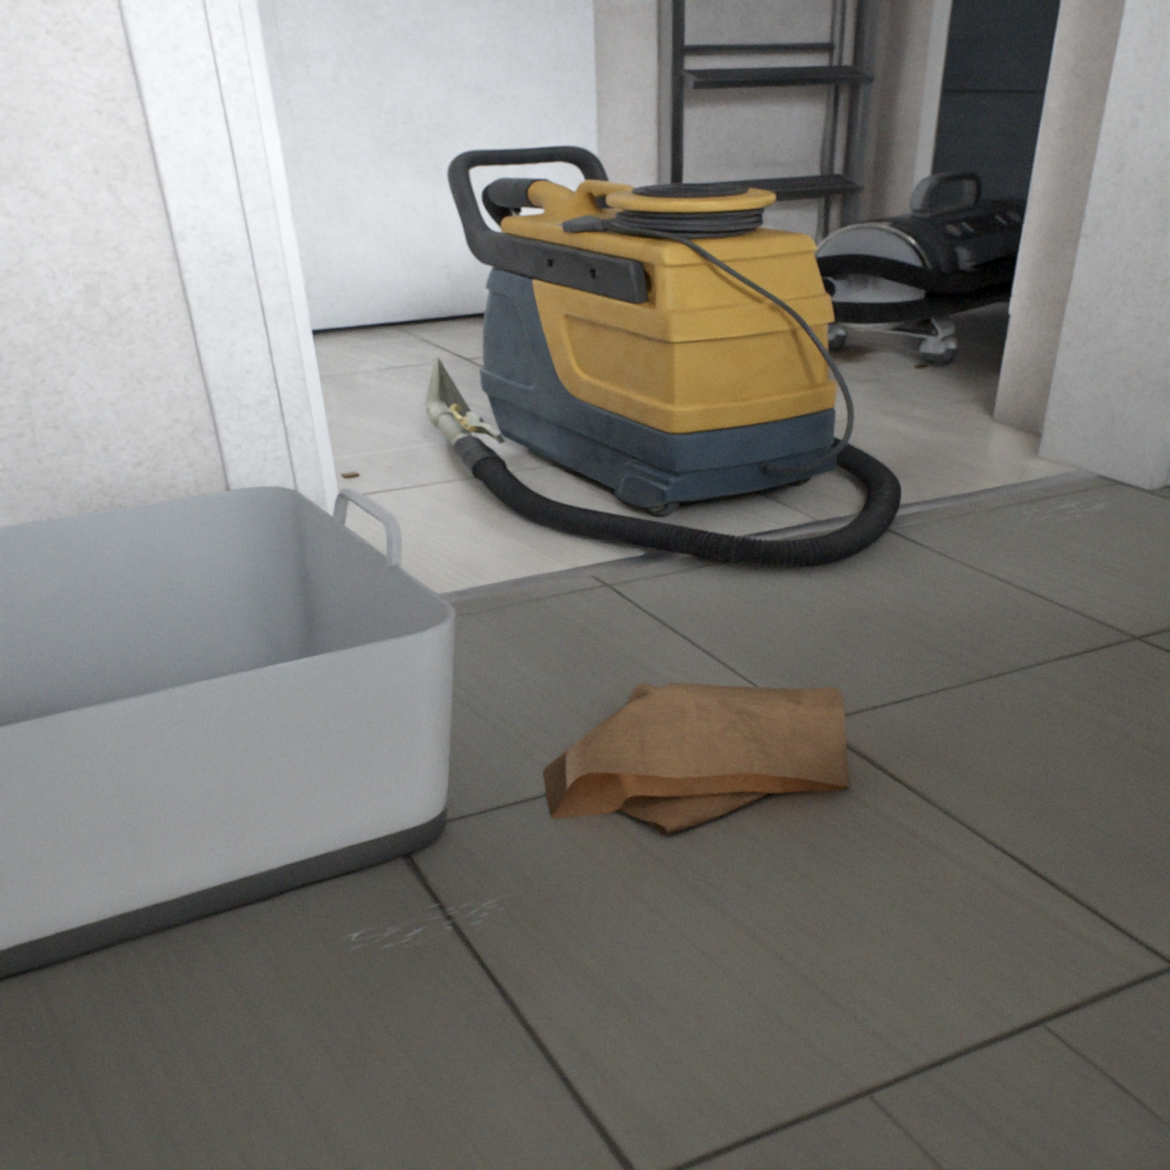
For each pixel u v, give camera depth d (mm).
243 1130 559
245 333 838
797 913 691
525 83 2137
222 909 699
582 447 1365
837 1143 546
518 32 2090
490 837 765
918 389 1767
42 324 793
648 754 781
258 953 670
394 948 671
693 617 1060
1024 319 1514
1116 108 1238
